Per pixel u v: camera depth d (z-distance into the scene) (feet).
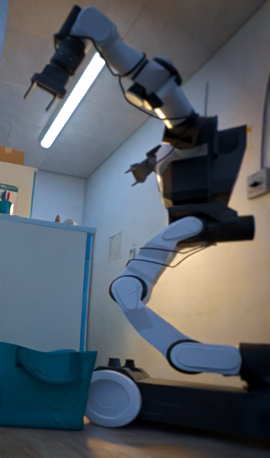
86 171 13.383
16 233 4.590
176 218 4.988
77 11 3.552
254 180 6.279
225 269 6.692
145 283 4.609
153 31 7.665
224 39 7.873
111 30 3.453
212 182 4.431
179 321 7.663
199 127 4.061
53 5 7.272
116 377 3.804
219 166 4.430
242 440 3.738
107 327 10.523
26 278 4.507
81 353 3.557
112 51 3.563
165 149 4.684
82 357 3.551
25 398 3.410
